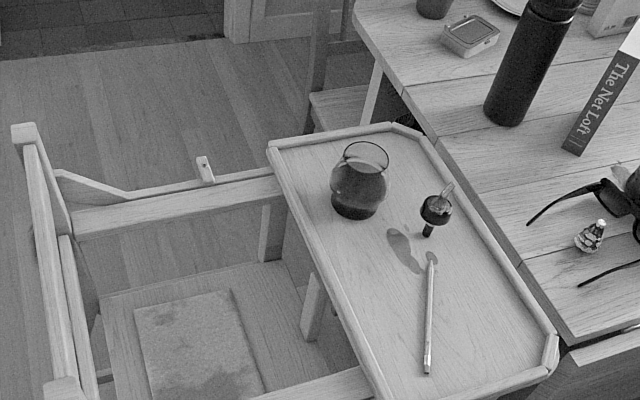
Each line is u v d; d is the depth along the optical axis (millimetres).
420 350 790
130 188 1861
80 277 927
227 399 901
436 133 1055
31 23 2290
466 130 1070
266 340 975
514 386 766
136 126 2027
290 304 1022
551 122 1115
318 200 927
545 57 977
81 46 2240
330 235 888
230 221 1832
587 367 854
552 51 973
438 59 1191
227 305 999
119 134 1995
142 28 2359
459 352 796
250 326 987
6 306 1567
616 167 1059
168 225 1793
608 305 872
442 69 1172
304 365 957
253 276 1047
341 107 1523
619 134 1119
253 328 986
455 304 841
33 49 2200
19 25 2274
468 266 886
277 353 964
